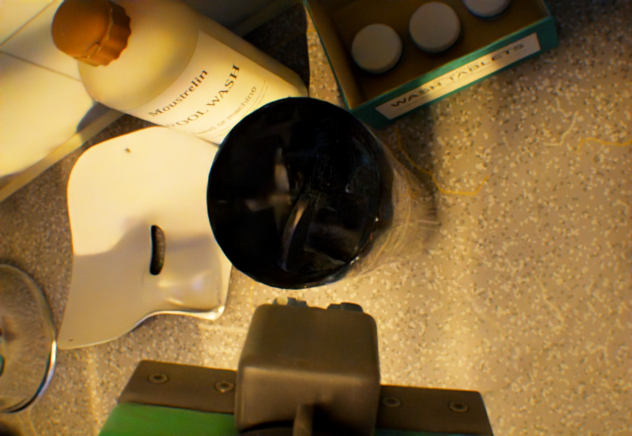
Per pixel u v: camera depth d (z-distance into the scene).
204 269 0.509
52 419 0.561
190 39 0.354
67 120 0.537
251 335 0.140
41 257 0.575
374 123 0.467
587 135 0.435
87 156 0.517
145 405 0.142
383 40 0.465
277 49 0.514
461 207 0.460
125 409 0.140
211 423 0.138
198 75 0.373
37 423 0.567
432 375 0.459
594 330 0.426
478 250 0.455
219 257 0.507
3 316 0.522
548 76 0.446
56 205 0.573
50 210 0.575
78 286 0.542
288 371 0.130
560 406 0.429
